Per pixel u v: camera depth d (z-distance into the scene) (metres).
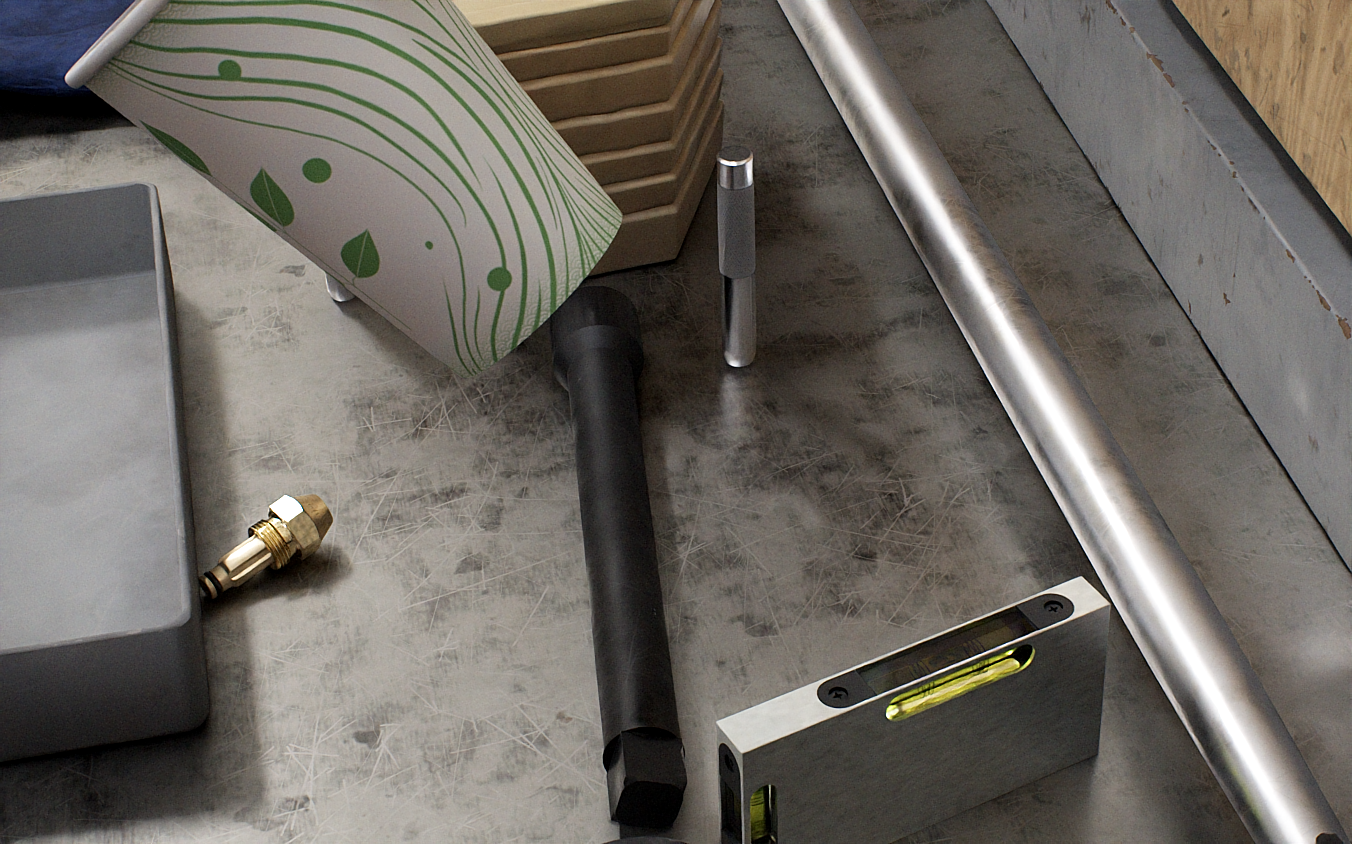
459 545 0.914
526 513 0.927
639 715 0.807
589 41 0.985
